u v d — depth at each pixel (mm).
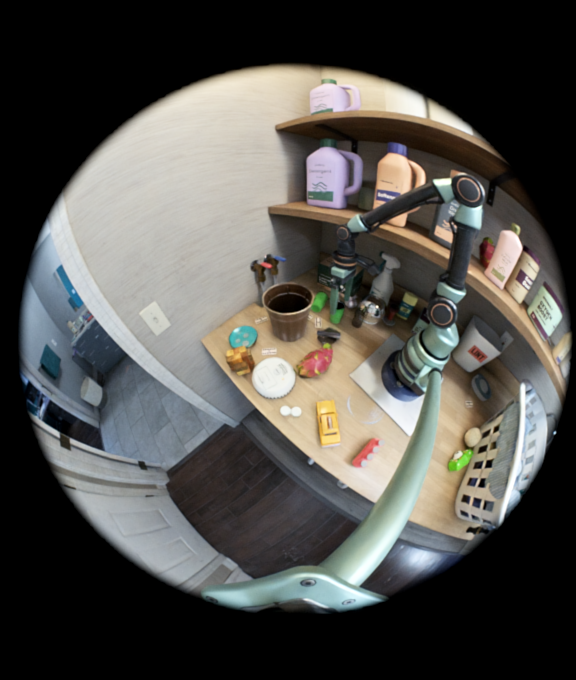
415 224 449
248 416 1381
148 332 437
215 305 614
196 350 650
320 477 1045
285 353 589
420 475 69
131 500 394
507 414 190
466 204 111
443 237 283
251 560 497
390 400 456
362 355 574
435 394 170
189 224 362
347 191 400
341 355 577
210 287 553
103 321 275
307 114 248
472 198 93
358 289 790
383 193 302
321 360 490
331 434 401
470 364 454
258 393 501
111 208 149
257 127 236
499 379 417
